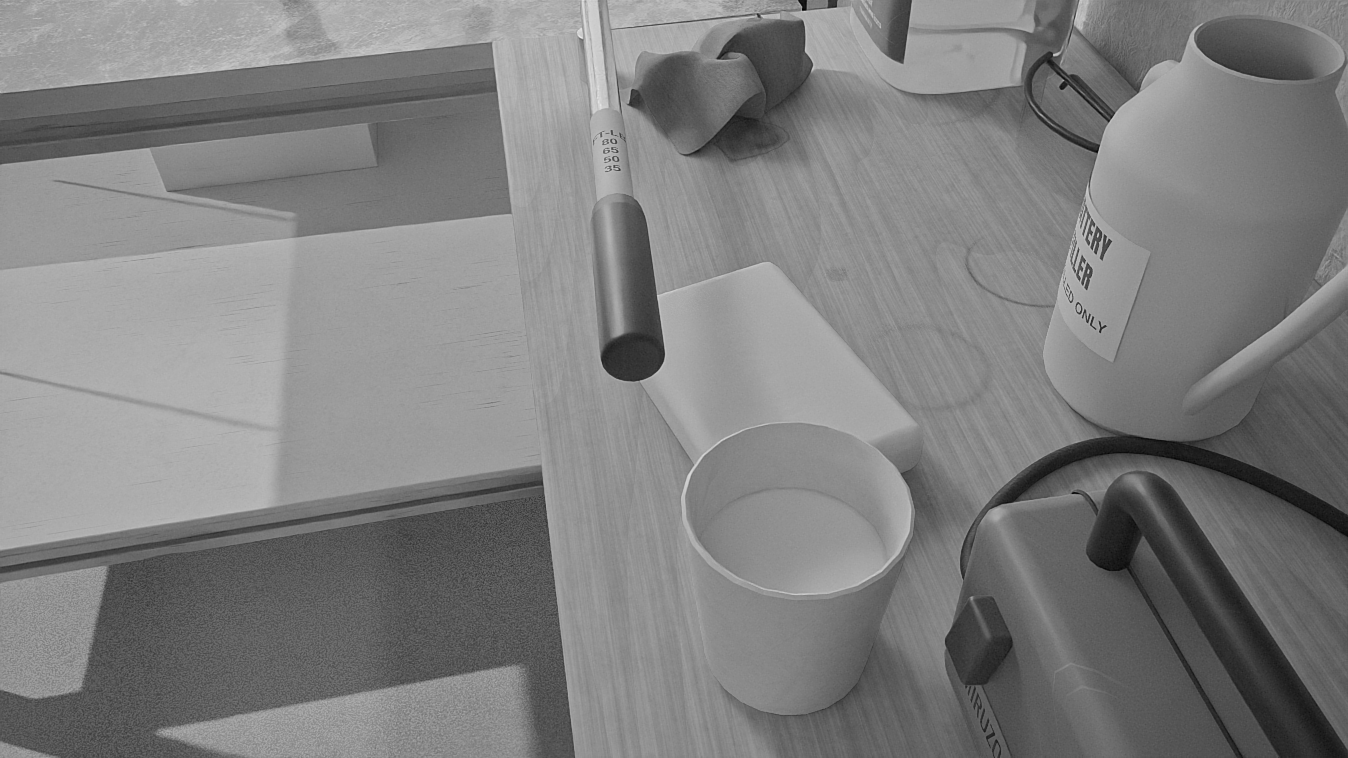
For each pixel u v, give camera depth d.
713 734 0.483
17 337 1.706
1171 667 0.371
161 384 1.625
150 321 1.728
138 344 1.689
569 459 0.600
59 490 1.481
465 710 1.499
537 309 0.691
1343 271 0.431
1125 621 0.384
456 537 1.712
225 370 1.644
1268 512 0.565
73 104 1.036
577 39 0.874
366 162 2.019
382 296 1.761
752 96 0.805
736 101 0.798
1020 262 0.715
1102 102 0.775
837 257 0.723
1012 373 0.642
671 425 0.598
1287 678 0.314
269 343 1.685
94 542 1.434
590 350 0.663
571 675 0.505
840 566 0.466
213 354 1.670
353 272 1.807
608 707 0.493
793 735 0.482
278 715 1.500
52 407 1.595
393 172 2.016
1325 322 0.453
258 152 1.966
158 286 1.790
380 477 1.486
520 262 0.726
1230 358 0.525
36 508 1.459
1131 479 0.373
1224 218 0.497
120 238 1.885
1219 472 0.585
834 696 0.481
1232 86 0.484
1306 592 0.530
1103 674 0.370
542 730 1.477
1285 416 0.613
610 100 0.660
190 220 1.919
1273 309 0.533
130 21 1.117
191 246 1.866
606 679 0.503
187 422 1.568
